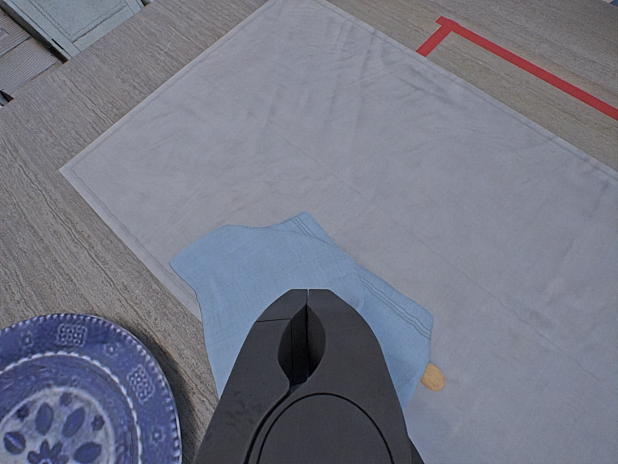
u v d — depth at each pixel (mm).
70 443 187
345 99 279
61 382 199
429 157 254
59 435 189
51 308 224
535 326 205
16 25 1074
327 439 63
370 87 283
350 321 111
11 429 191
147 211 247
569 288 213
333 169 253
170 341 213
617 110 264
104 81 300
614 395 189
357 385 78
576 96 271
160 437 175
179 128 275
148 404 182
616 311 207
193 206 247
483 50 294
